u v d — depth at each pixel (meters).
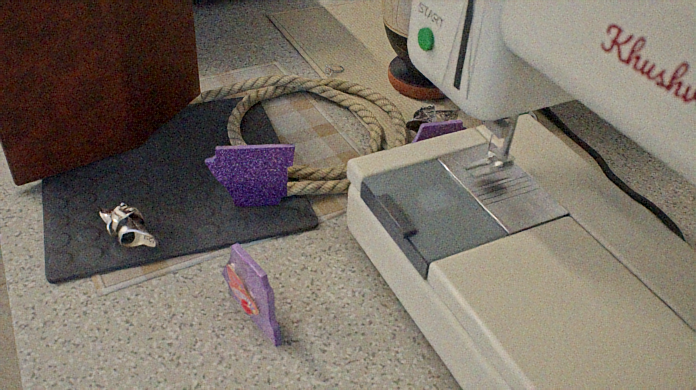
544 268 0.418
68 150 0.566
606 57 0.294
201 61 0.744
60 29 0.506
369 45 0.791
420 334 0.468
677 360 0.369
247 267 0.434
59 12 0.499
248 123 0.648
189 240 0.520
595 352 0.370
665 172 0.632
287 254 0.521
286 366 0.441
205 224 0.535
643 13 0.271
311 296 0.489
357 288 0.498
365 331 0.467
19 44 0.494
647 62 0.274
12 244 0.512
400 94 0.710
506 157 0.475
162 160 0.596
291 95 0.699
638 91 0.283
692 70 0.257
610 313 0.393
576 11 0.303
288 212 0.552
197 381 0.429
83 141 0.570
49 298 0.474
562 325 0.384
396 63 0.723
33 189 0.563
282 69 0.739
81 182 0.566
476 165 0.478
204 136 0.627
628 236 0.446
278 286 0.495
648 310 0.396
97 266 0.494
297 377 0.435
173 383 0.427
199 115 0.653
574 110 0.708
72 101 0.544
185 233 0.526
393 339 0.463
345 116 0.675
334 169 0.587
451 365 0.425
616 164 0.637
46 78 0.520
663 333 0.384
